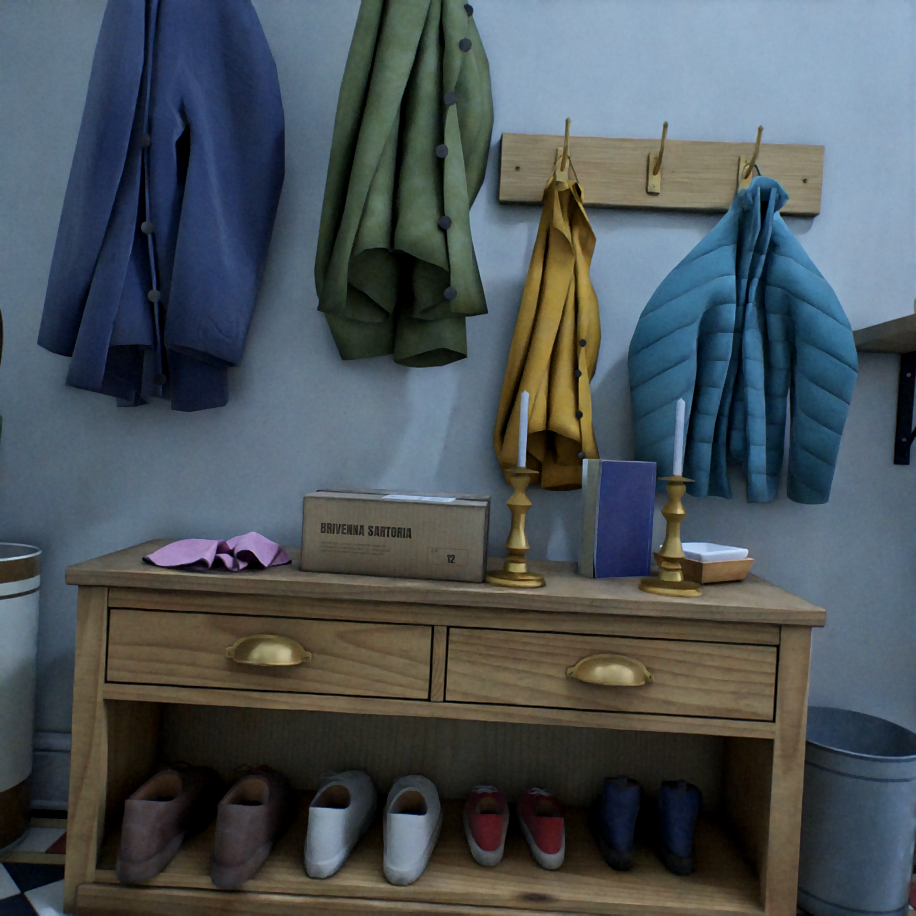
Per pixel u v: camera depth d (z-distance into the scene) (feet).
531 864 3.743
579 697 3.457
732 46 4.328
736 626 3.430
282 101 4.392
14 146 4.433
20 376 4.467
